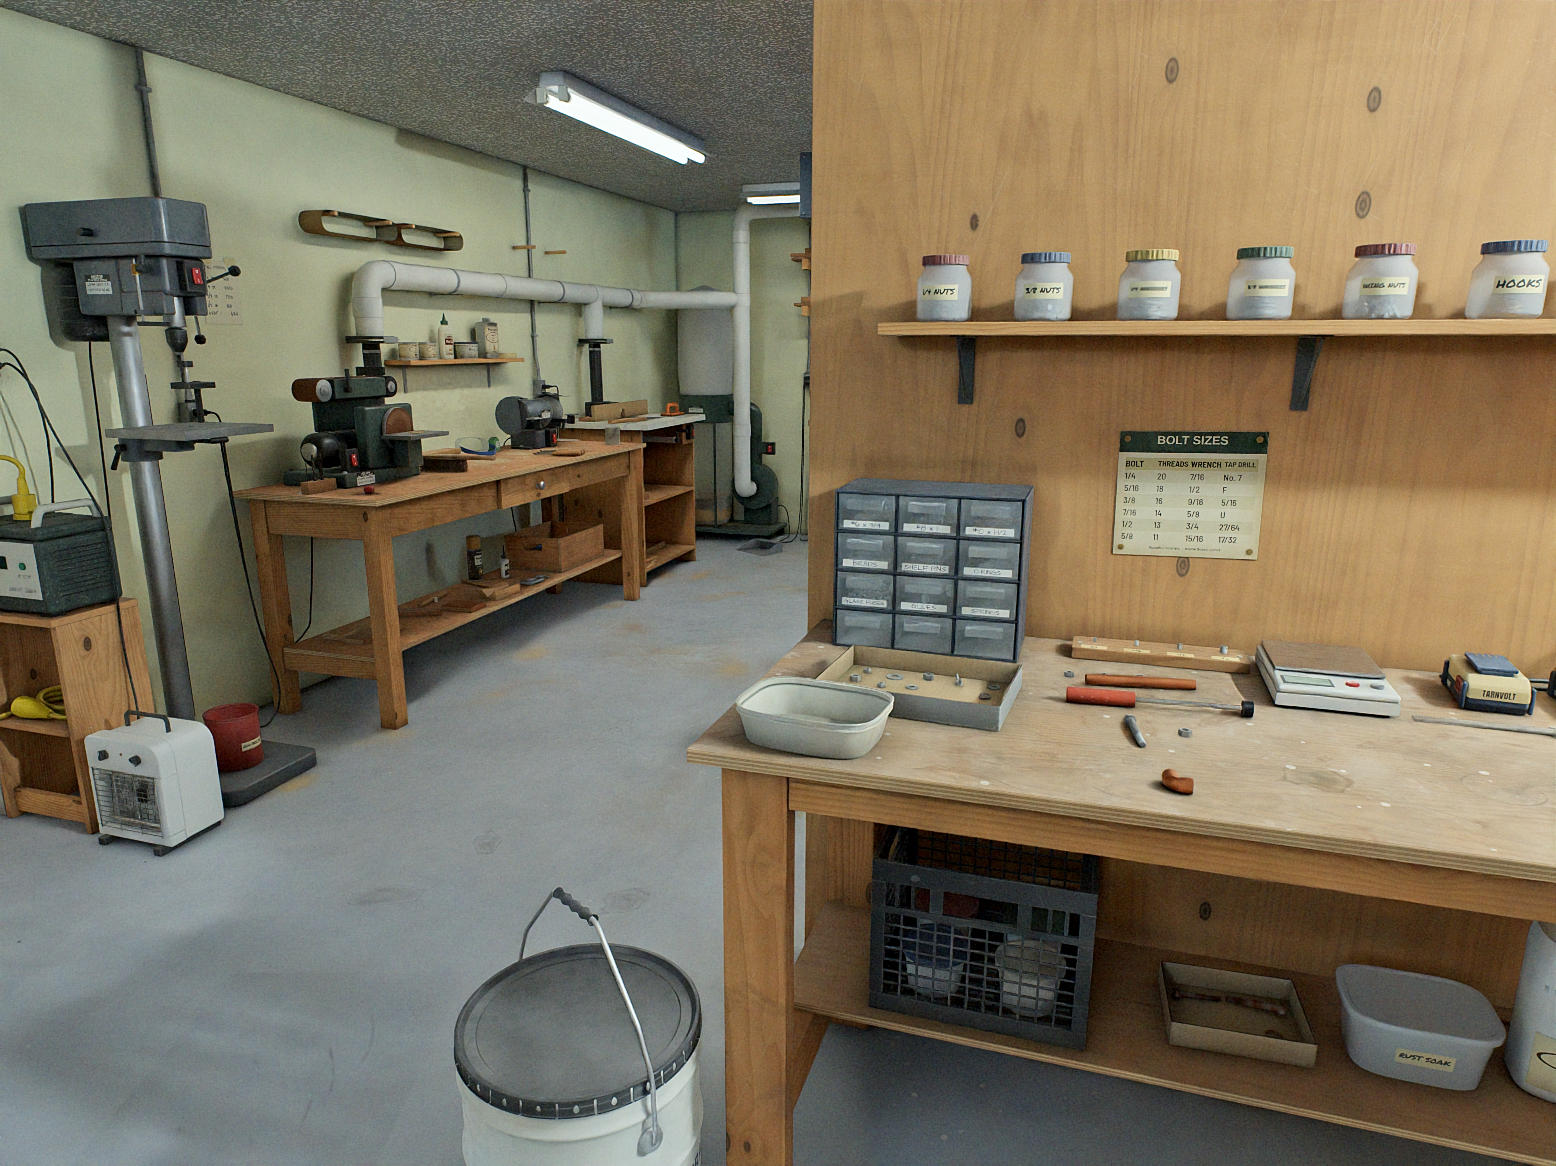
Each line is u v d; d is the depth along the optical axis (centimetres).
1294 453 152.3
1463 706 136.5
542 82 325.0
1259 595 158.4
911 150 159.5
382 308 386.2
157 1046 187.6
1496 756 121.4
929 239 161.7
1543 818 105.5
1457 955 161.5
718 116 387.2
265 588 344.8
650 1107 124.5
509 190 486.5
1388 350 145.5
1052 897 144.6
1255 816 105.8
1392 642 154.0
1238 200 147.1
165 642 296.2
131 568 310.0
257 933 223.6
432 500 351.1
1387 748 123.7
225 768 295.1
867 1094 175.9
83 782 264.7
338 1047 187.4
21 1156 162.2
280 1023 194.0
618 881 245.4
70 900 236.7
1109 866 176.2
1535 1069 138.8
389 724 341.4
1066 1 148.2
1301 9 139.5
